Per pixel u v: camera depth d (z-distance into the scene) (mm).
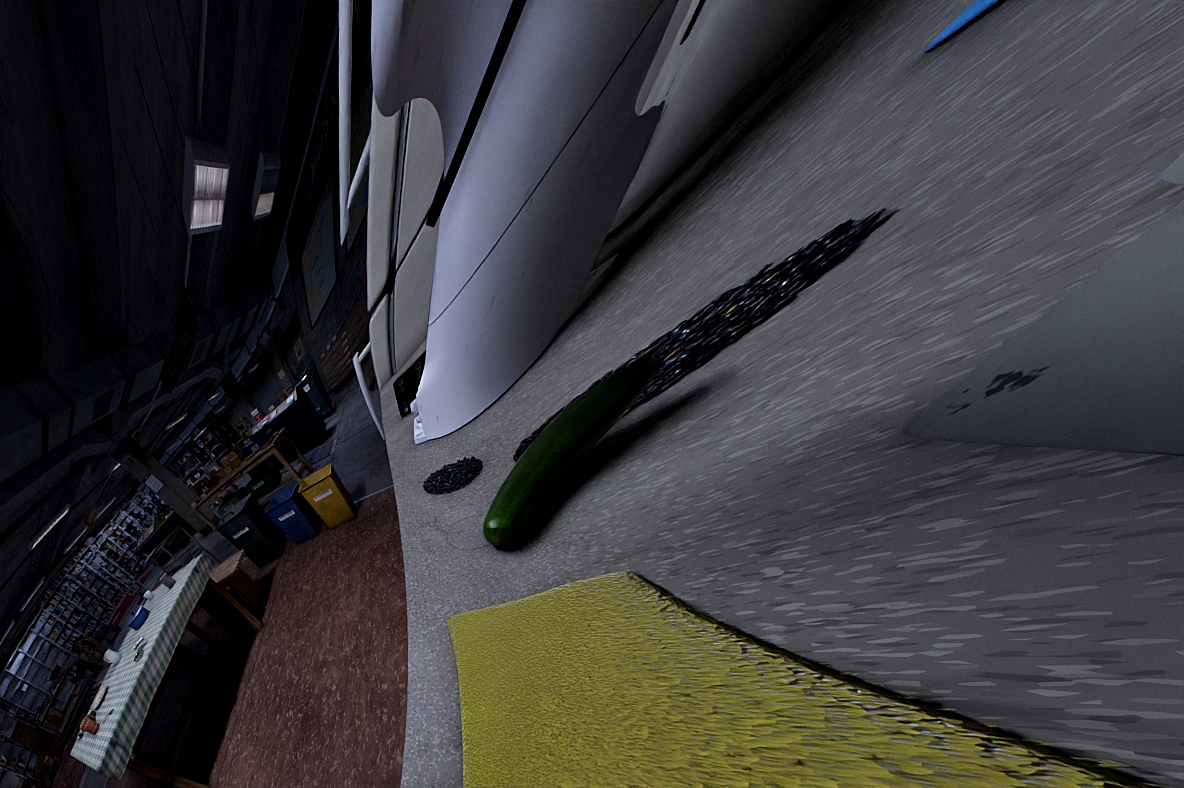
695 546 165
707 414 203
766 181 283
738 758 120
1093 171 185
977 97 229
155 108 3077
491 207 303
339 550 2077
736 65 338
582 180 303
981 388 146
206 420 10392
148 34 2909
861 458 159
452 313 336
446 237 322
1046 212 184
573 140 292
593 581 172
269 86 4725
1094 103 199
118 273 2636
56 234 2479
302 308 5903
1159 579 123
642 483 198
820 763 115
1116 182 179
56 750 5471
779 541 153
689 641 141
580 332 327
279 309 10232
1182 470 132
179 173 3516
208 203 3081
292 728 1550
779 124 307
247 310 5428
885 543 142
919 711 118
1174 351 131
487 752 179
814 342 197
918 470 151
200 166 2827
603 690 145
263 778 1512
